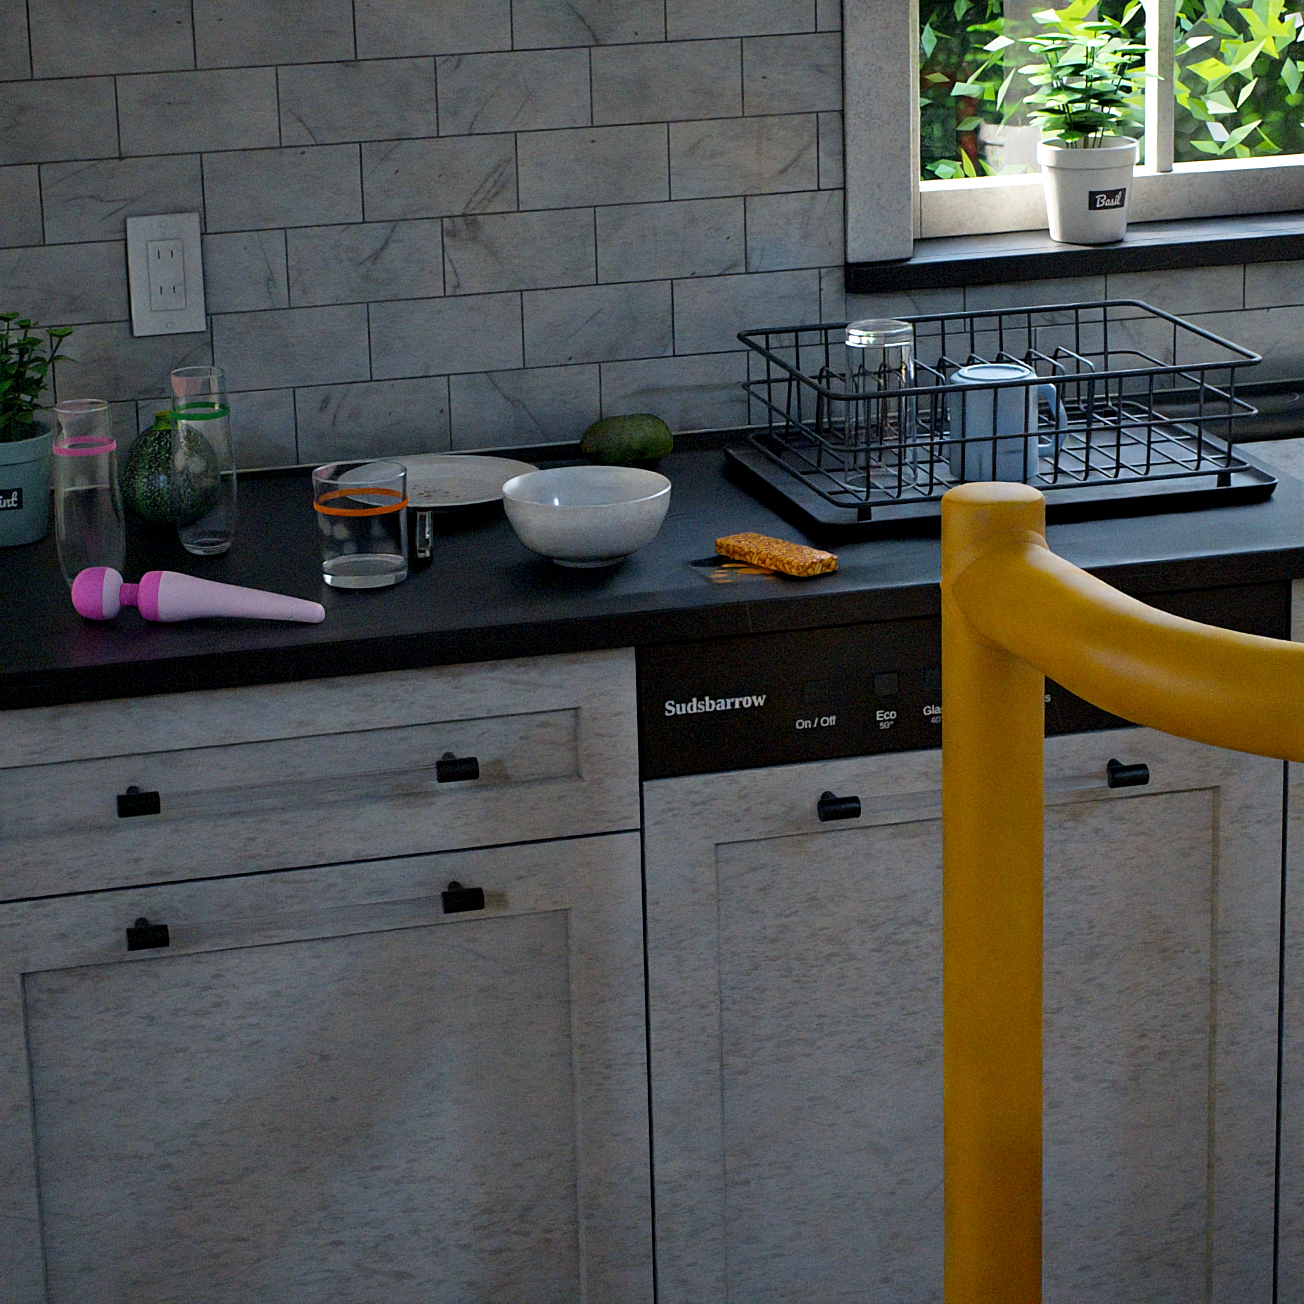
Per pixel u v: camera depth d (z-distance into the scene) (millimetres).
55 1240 3185
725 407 3784
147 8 3528
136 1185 3192
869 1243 3395
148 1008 3153
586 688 3174
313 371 3661
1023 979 2937
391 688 3128
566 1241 3314
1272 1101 3461
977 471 3434
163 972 3148
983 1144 2969
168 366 3622
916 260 3785
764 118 3716
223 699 3092
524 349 3713
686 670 3195
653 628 3152
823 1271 3390
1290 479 3530
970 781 2893
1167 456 3517
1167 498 3428
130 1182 3189
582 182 3684
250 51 3564
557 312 3712
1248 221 3954
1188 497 3434
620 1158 3299
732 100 3703
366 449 3696
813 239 3763
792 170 3738
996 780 2887
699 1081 3300
